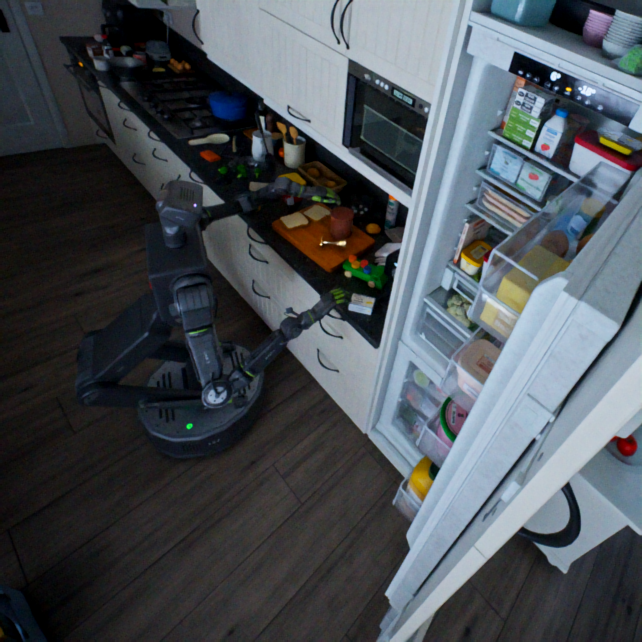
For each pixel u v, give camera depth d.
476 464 0.499
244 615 1.486
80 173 3.120
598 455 1.535
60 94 3.108
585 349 0.328
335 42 1.441
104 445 1.787
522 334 0.417
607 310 0.311
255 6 1.672
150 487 1.711
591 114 1.239
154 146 2.468
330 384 2.014
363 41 1.352
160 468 1.773
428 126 1.004
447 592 0.472
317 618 1.528
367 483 1.932
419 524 0.765
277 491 1.815
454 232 1.330
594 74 0.736
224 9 1.833
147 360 2.127
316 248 1.812
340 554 1.696
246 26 1.767
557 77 0.782
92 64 2.721
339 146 1.643
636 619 1.776
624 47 0.767
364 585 1.637
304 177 2.277
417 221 1.187
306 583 1.597
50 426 1.791
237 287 2.408
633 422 1.279
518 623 1.664
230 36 1.881
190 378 1.787
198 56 2.950
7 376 1.903
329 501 1.835
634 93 0.705
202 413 1.771
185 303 1.238
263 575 1.584
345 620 1.543
